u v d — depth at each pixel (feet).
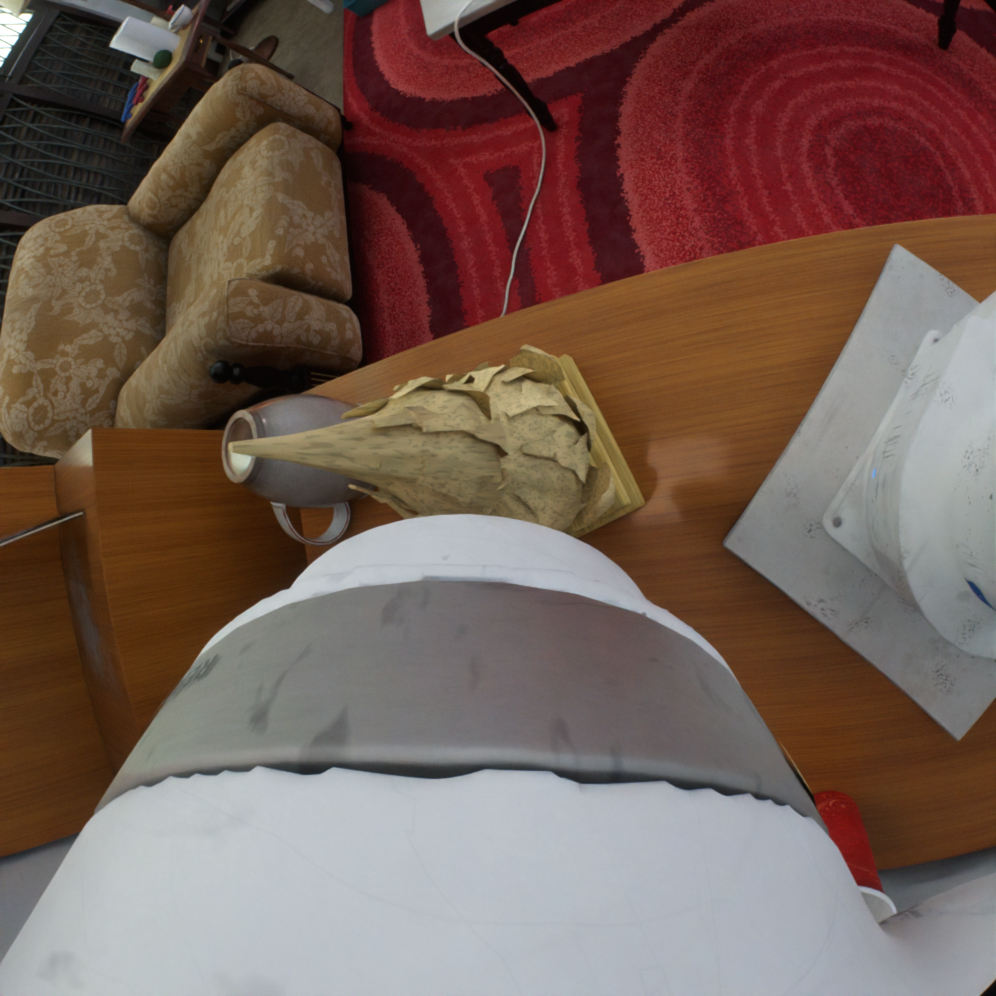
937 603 0.478
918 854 0.644
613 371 0.994
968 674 0.602
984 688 0.579
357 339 3.634
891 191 2.113
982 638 0.437
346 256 3.764
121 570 1.217
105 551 1.181
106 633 1.206
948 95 1.658
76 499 1.289
